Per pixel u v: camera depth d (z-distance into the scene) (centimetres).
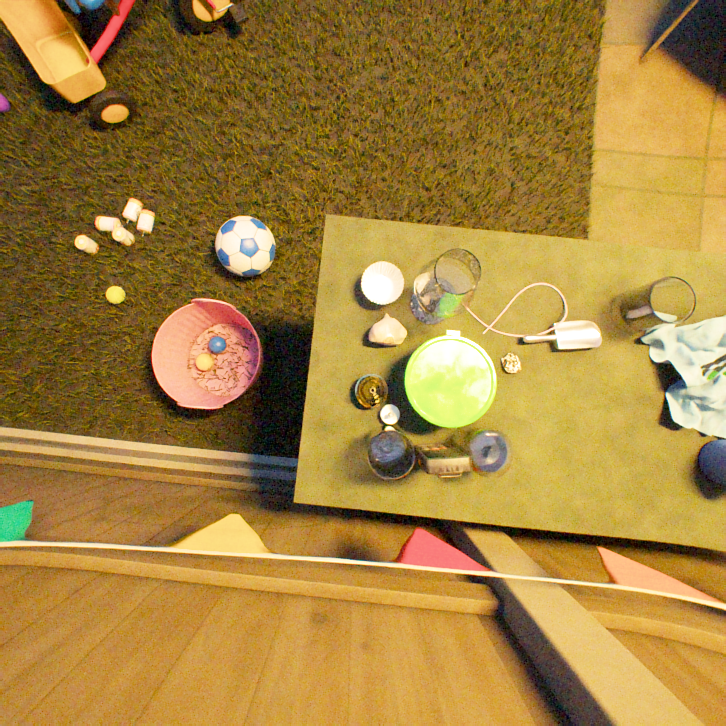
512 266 88.3
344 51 186.2
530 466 85.0
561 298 87.8
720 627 74.1
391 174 183.8
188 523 101.2
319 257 178.9
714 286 88.1
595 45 186.6
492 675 55.5
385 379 86.4
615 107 186.3
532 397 86.1
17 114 185.5
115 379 176.4
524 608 64.3
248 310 174.2
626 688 48.3
